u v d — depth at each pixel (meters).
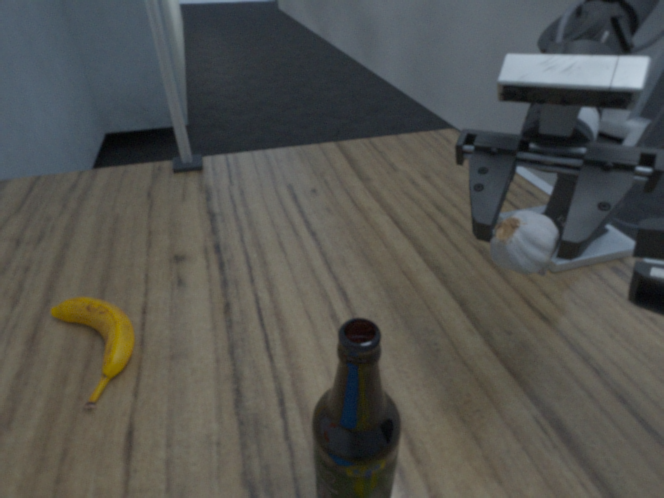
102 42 2.692
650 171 0.302
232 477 0.369
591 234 0.285
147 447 0.391
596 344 0.491
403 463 0.379
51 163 1.946
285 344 0.491
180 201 0.761
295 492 0.359
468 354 0.479
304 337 0.500
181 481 0.367
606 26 0.358
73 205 0.749
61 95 2.244
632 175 0.298
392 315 0.529
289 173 0.852
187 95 4.310
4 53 1.674
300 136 3.406
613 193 0.295
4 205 0.749
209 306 0.542
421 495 0.357
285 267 0.607
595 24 0.354
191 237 0.668
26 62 1.869
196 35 7.050
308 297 0.556
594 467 0.376
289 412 0.420
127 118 2.997
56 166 2.000
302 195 0.779
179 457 0.384
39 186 0.807
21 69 1.805
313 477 0.369
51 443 0.394
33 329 0.510
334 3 6.027
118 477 0.369
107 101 2.897
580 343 0.492
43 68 2.057
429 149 0.951
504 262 0.316
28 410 0.422
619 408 0.424
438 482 0.366
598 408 0.424
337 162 0.895
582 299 0.553
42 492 0.359
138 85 2.895
